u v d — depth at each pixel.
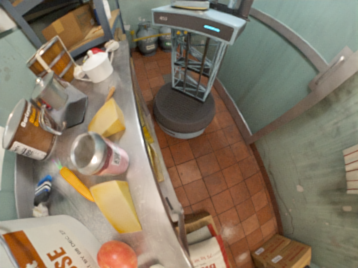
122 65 0.336
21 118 0.095
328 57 0.203
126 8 0.871
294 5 0.179
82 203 0.189
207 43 0.505
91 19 0.367
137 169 0.231
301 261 0.322
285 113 0.640
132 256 0.134
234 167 1.131
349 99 0.183
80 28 0.283
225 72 1.135
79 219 0.173
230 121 1.307
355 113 0.166
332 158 0.351
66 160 0.216
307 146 0.546
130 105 0.281
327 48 0.182
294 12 0.212
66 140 0.234
